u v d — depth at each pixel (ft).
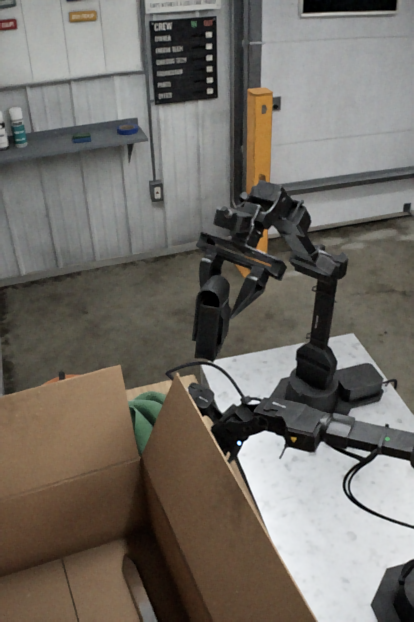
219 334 3.091
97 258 11.706
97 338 10.006
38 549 3.146
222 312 2.986
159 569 3.211
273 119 10.963
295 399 4.749
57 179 10.550
